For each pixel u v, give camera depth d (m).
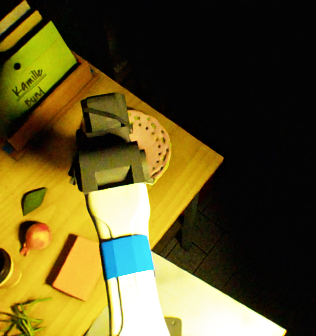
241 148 1.802
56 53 0.901
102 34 1.567
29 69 0.873
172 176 0.909
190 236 1.492
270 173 1.764
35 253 0.859
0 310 0.824
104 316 0.857
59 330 0.809
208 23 2.029
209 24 2.027
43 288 0.836
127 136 0.551
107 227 0.462
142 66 1.677
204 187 1.595
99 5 1.453
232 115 1.857
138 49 1.595
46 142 0.944
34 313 0.820
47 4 1.298
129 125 0.555
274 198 1.723
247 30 2.008
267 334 0.838
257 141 1.812
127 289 0.431
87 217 0.882
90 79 0.975
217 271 1.626
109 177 0.491
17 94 0.875
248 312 0.853
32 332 0.795
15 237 0.872
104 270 0.443
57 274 0.844
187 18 2.042
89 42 1.708
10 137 0.867
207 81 1.919
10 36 0.861
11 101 0.872
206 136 1.680
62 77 0.933
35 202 0.883
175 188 0.899
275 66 1.935
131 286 0.432
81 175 0.487
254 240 1.664
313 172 1.757
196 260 1.642
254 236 1.669
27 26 0.877
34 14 0.878
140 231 0.459
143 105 0.971
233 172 1.771
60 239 0.868
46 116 0.922
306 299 1.586
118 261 0.441
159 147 0.909
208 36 2.002
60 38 0.895
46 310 0.821
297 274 1.617
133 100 0.976
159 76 1.935
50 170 0.921
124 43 1.951
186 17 2.041
